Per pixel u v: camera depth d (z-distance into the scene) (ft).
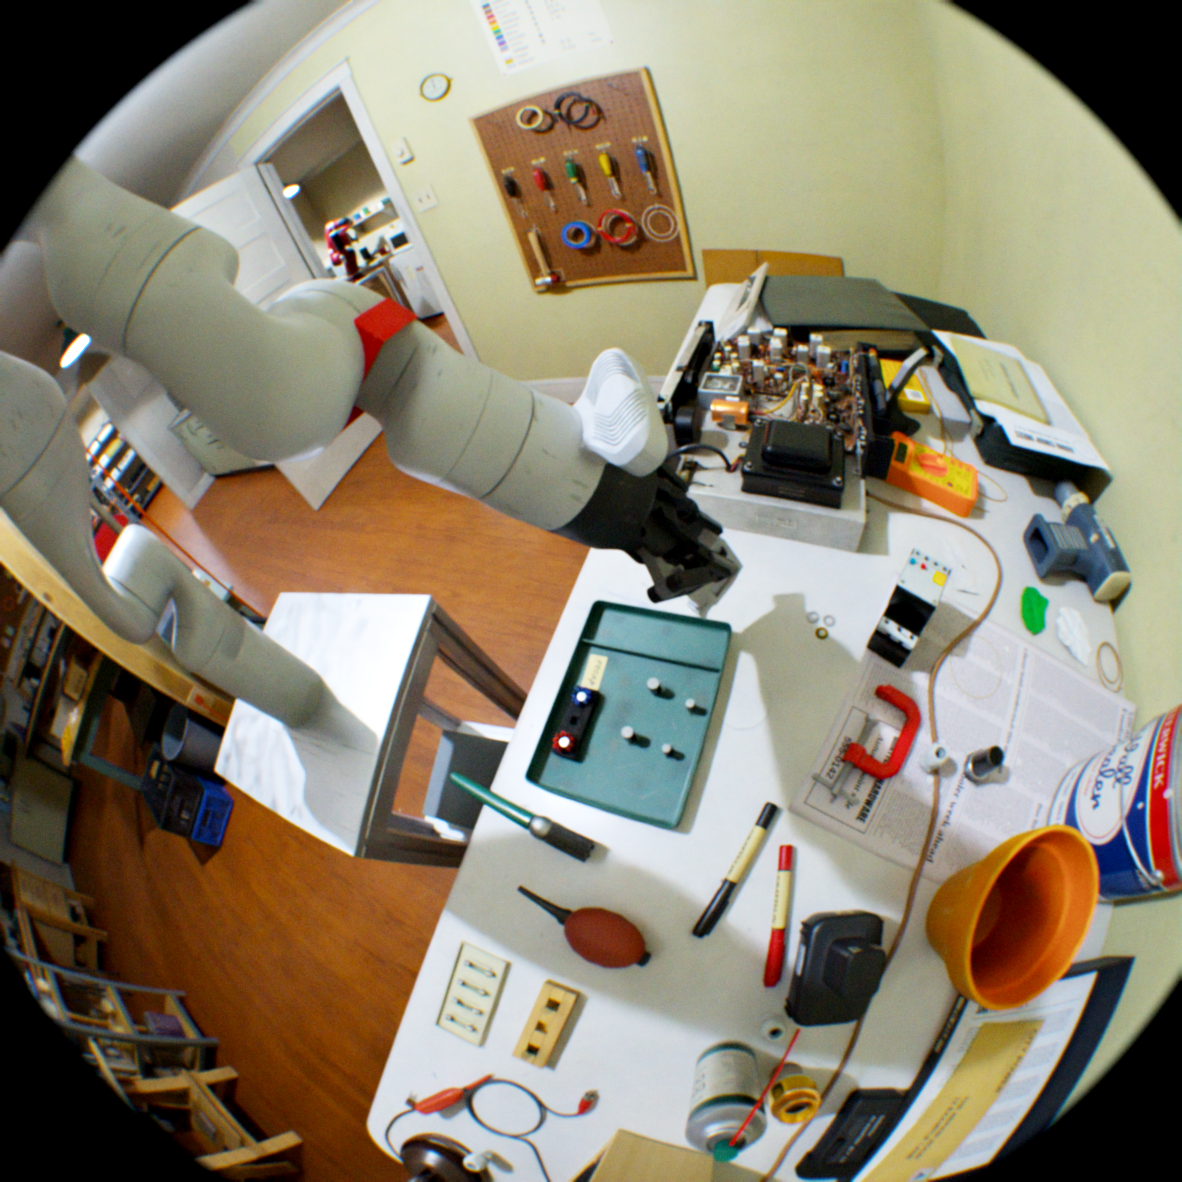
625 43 1.733
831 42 1.034
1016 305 1.619
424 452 0.630
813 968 0.752
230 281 0.357
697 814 1.189
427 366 0.604
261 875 3.617
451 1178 0.398
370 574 5.778
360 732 1.495
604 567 1.743
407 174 3.600
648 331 5.302
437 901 3.278
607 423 0.712
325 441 0.523
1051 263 0.996
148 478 15.449
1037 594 1.169
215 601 1.159
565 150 3.154
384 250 10.182
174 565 0.967
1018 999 0.324
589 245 4.310
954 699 1.126
